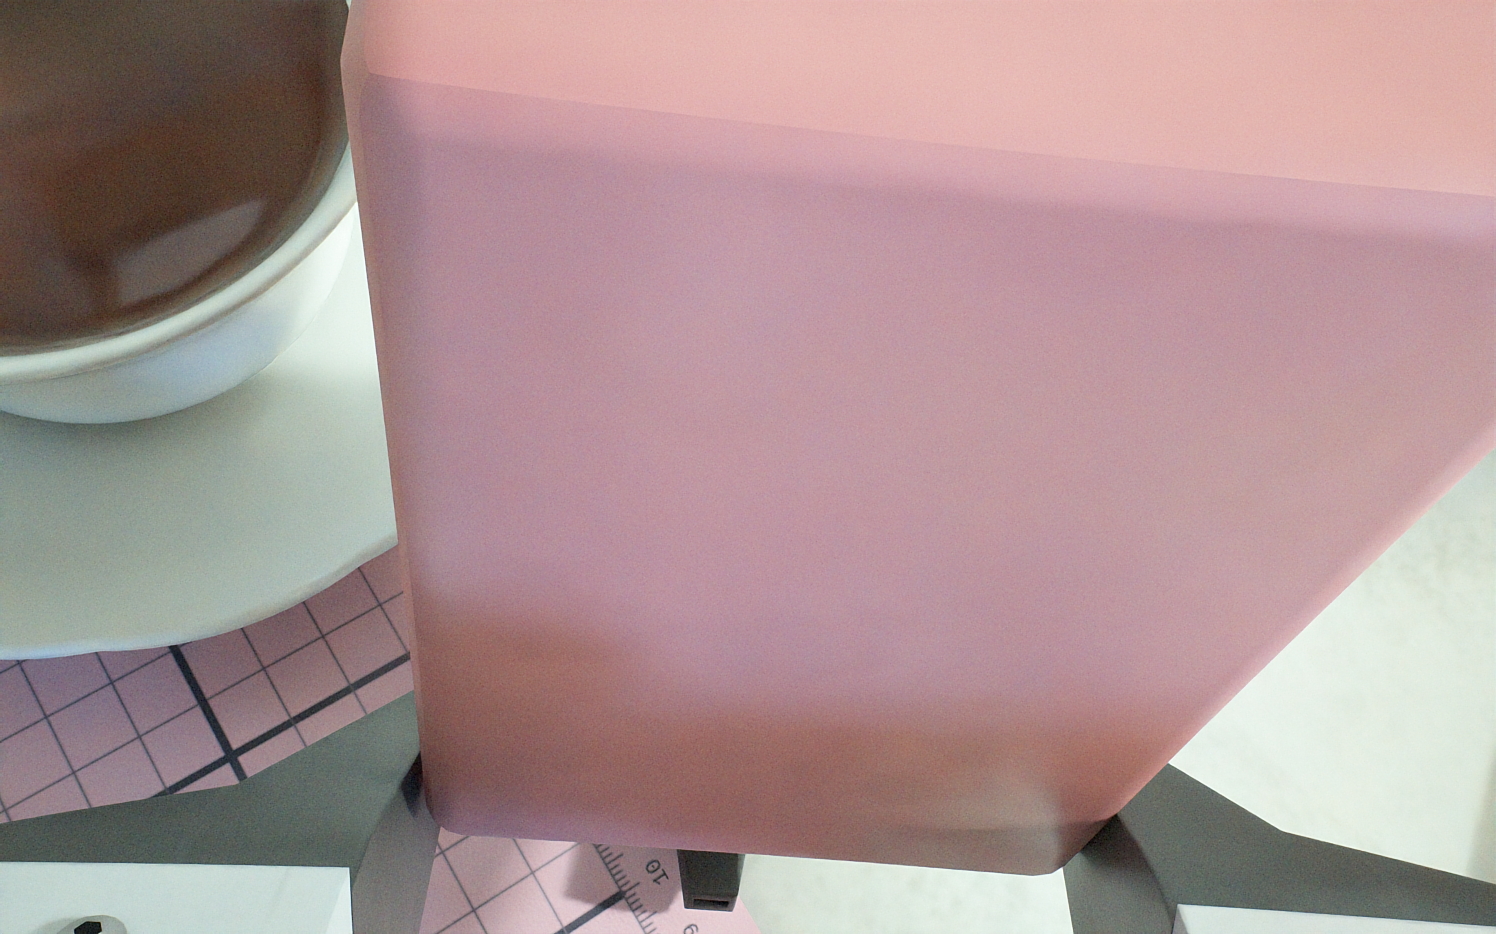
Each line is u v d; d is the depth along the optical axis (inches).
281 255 8.64
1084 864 7.60
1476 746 10.73
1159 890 6.36
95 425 10.51
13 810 9.79
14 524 10.01
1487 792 10.61
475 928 9.69
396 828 6.93
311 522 10.01
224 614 9.56
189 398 10.02
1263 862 6.62
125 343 8.36
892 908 10.01
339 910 5.98
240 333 9.61
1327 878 6.51
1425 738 10.72
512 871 9.83
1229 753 10.58
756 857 10.08
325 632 10.35
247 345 9.83
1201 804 7.20
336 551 9.82
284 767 7.10
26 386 9.26
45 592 9.70
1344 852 6.78
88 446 10.42
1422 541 11.29
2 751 9.92
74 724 10.01
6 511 10.07
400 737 7.52
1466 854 10.43
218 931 5.78
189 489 10.24
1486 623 11.08
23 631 9.48
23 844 6.31
